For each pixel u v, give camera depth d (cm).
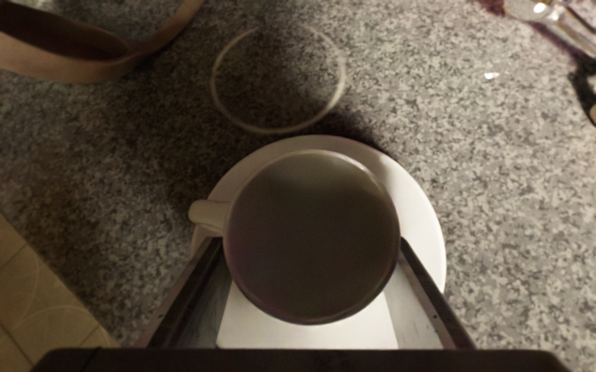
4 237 119.5
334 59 20.3
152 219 17.3
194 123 19.3
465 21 20.6
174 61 21.1
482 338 14.2
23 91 21.1
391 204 10.4
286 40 21.1
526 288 14.8
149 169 18.4
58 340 105.2
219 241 11.3
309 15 21.7
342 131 18.4
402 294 9.5
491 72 19.1
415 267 9.6
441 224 16.1
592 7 20.3
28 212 17.9
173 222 17.1
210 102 19.7
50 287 111.6
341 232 14.3
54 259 16.9
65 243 17.1
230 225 10.6
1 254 117.2
